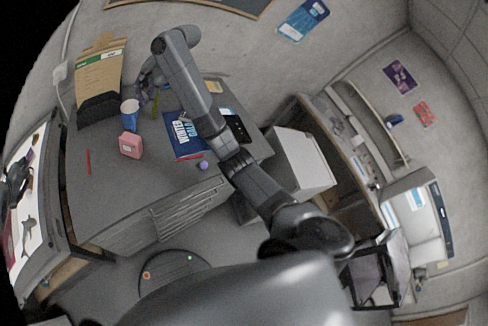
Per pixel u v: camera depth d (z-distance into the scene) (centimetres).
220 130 39.5
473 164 110.0
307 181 103.9
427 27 51.3
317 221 28.2
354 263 135.4
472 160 109.5
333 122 179.1
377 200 174.7
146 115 51.7
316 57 122.4
